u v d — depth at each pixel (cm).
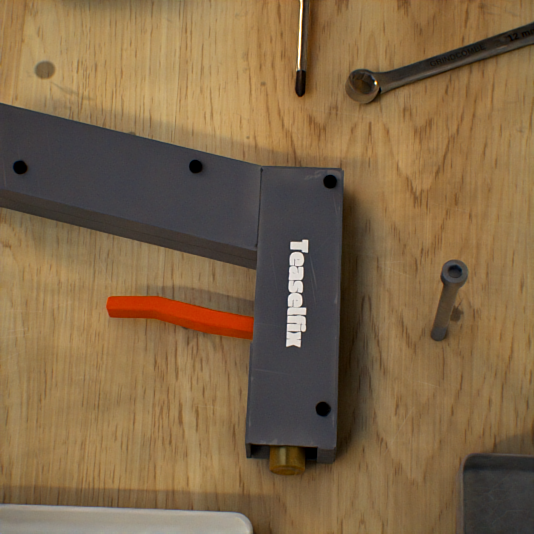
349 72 87.3
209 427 79.1
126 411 79.5
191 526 76.5
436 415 79.1
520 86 86.7
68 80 87.3
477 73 87.1
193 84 87.1
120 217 80.8
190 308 79.4
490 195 84.0
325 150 85.3
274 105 86.5
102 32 88.6
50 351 80.9
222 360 80.5
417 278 82.2
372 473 77.9
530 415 79.0
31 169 82.0
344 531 76.8
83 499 77.7
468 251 82.7
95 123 86.2
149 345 80.9
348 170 84.8
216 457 78.4
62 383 80.1
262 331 78.1
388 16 88.7
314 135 85.7
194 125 86.1
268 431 76.0
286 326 78.2
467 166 84.8
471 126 85.7
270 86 87.0
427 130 85.7
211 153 85.4
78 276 82.5
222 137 85.7
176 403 79.6
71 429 79.1
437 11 88.7
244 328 78.9
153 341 81.0
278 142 85.6
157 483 77.9
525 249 82.7
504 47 87.1
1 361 80.7
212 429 79.0
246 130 85.9
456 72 87.1
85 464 78.4
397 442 78.6
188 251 82.6
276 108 86.4
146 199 81.2
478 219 83.5
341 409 79.3
